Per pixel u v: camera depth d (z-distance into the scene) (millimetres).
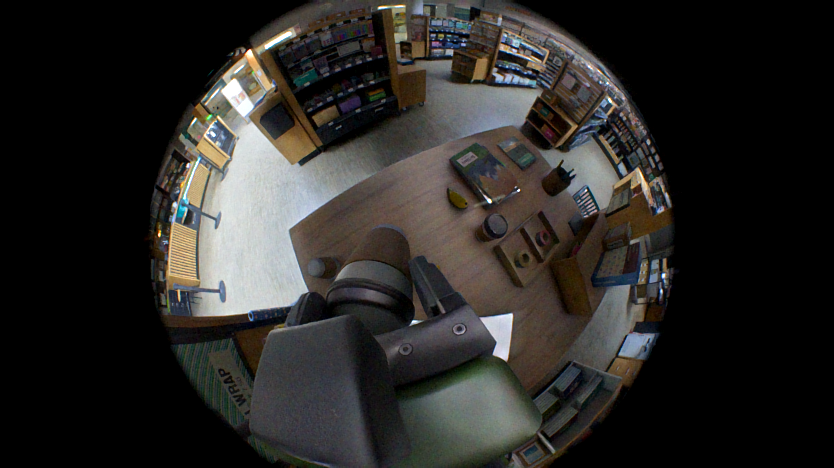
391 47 676
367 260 111
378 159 1418
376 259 111
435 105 1616
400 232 170
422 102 1552
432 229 476
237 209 1410
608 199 1309
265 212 1357
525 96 1821
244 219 1362
